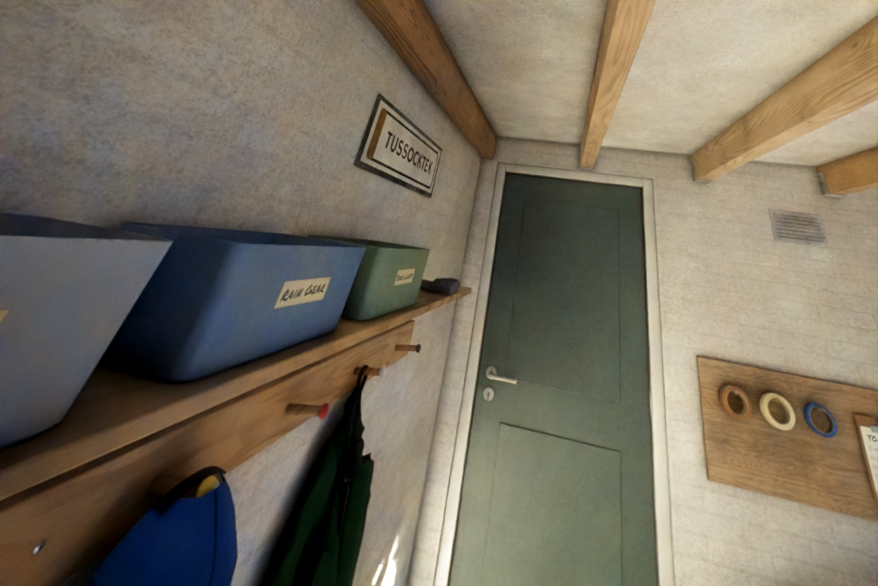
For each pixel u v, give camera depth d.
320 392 0.775
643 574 1.375
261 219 0.622
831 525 1.345
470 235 2.008
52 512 0.364
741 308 1.695
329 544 0.714
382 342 1.040
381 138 0.993
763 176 1.964
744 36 1.001
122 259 0.268
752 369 1.572
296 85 0.682
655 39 1.073
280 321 0.430
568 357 1.723
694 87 1.315
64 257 0.236
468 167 1.928
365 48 0.902
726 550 1.347
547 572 1.405
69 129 0.375
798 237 1.802
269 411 0.637
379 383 1.083
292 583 0.672
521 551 1.440
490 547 1.456
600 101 1.177
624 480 1.503
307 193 0.729
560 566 1.408
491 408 1.670
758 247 1.806
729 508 1.397
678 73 1.238
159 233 0.389
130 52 0.423
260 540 0.663
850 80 0.922
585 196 2.077
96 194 0.400
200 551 0.410
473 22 1.126
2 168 0.332
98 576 0.369
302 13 0.686
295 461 0.742
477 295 1.866
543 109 1.733
